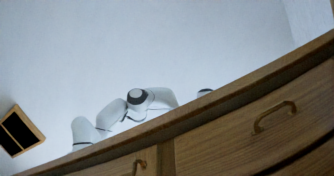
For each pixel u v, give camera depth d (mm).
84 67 2065
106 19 1836
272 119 333
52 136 2547
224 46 2002
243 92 418
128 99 1076
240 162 301
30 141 2490
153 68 2098
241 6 1805
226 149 338
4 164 3037
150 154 425
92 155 500
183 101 2298
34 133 2392
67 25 1834
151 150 434
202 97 456
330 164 201
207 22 1884
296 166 237
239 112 394
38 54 1959
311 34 1494
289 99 344
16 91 2177
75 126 887
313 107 295
